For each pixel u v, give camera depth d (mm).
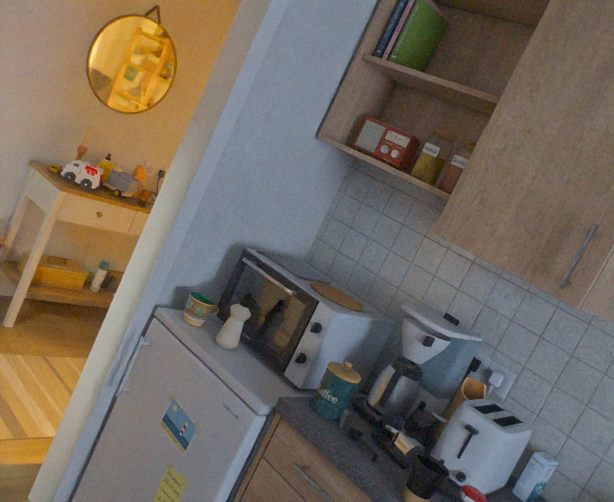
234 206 2165
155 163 3993
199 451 1846
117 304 2127
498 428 1624
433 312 1911
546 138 1658
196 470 1842
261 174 2183
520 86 1725
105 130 3679
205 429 1845
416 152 2267
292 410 1664
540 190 1646
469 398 1949
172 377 1969
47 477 2222
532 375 1906
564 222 1595
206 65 3928
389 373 1828
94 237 3936
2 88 3220
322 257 2471
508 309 1983
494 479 1668
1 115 3272
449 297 2113
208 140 1969
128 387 2095
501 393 1946
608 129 1565
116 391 2178
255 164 2146
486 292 2036
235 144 2054
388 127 2191
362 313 2014
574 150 1608
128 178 3507
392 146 2172
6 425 2598
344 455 1545
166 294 2137
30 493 2272
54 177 3325
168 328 2037
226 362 1895
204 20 3788
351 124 2303
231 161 2073
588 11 1641
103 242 3994
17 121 3337
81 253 3925
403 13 2147
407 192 2286
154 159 3976
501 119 1744
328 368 1712
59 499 2199
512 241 1671
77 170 3348
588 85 1612
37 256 3314
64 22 3277
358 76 2221
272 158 2184
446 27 2233
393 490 1486
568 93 1640
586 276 1543
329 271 2439
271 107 2085
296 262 2260
